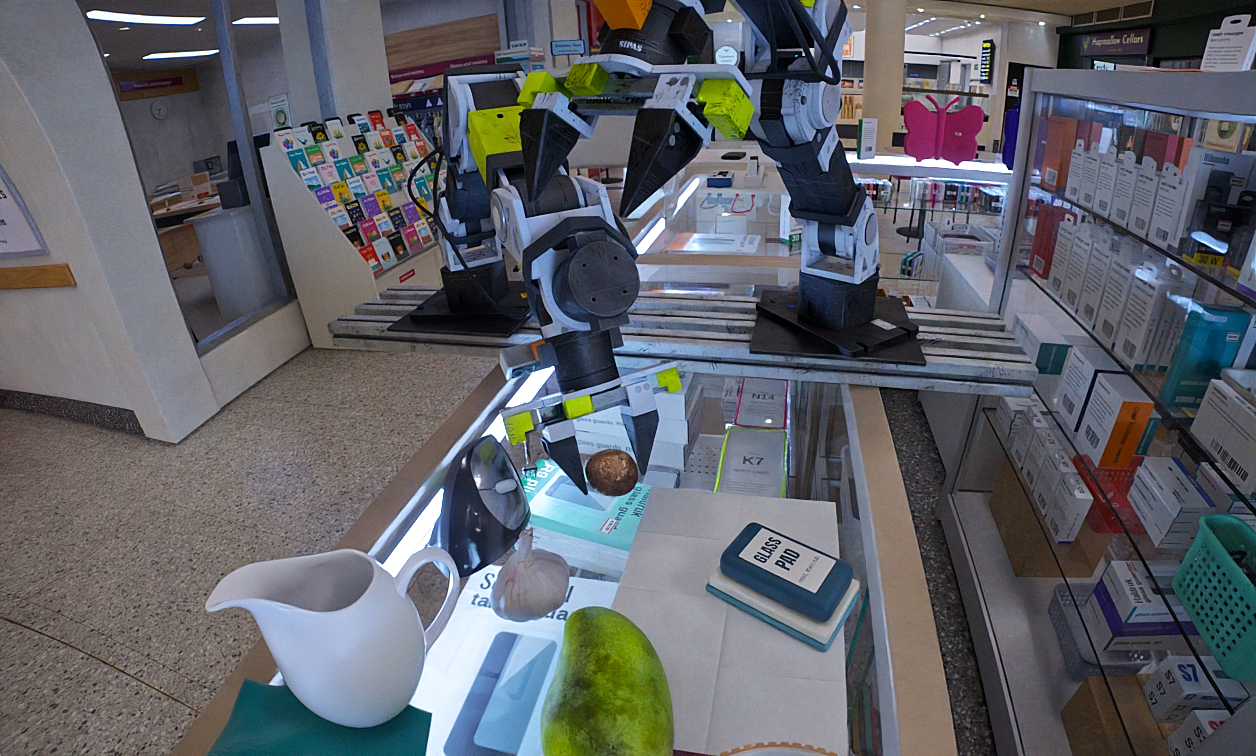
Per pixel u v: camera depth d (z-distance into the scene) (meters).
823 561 0.375
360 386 2.706
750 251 1.678
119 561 1.577
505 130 0.478
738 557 0.384
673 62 0.322
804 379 0.671
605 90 0.328
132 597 1.441
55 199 1.687
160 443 2.274
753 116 0.481
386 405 2.527
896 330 0.662
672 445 0.819
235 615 1.429
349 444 2.248
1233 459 0.552
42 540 1.647
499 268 0.801
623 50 0.310
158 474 2.051
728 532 0.458
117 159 1.815
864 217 0.606
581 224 0.399
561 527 0.639
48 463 2.118
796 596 0.355
